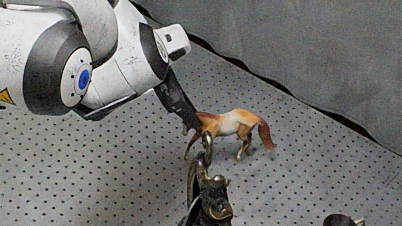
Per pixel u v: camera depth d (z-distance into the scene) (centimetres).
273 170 158.5
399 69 157.7
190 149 160.7
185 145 161.6
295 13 171.9
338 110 176.8
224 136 152.9
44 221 138.9
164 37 129.4
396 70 158.6
